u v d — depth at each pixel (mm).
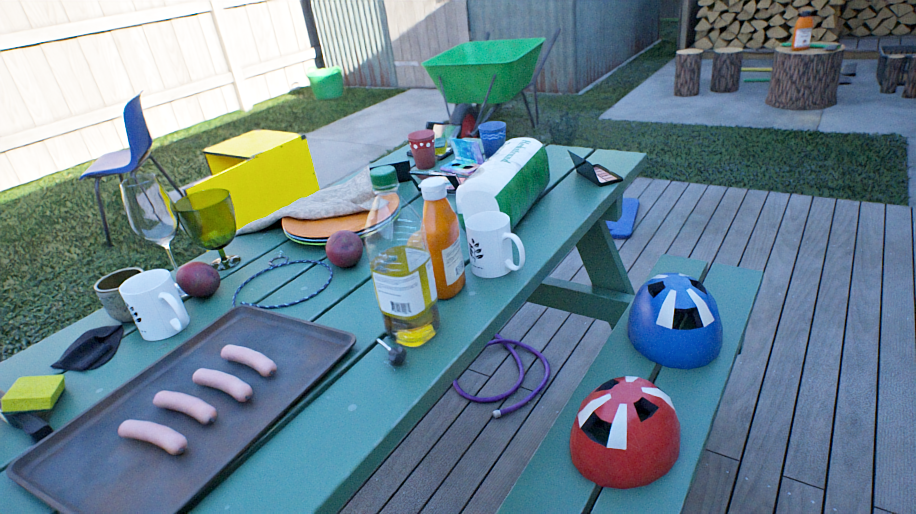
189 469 710
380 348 883
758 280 1425
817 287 2085
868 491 1360
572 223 1177
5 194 4155
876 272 2123
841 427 1530
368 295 1023
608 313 1517
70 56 4416
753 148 3322
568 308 1585
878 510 1316
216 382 820
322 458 703
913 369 1681
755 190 2840
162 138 4983
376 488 1531
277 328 961
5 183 4218
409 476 1564
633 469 932
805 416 1577
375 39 5727
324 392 809
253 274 1143
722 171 3074
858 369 1707
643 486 949
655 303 1197
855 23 5109
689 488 941
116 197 3835
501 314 940
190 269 1046
